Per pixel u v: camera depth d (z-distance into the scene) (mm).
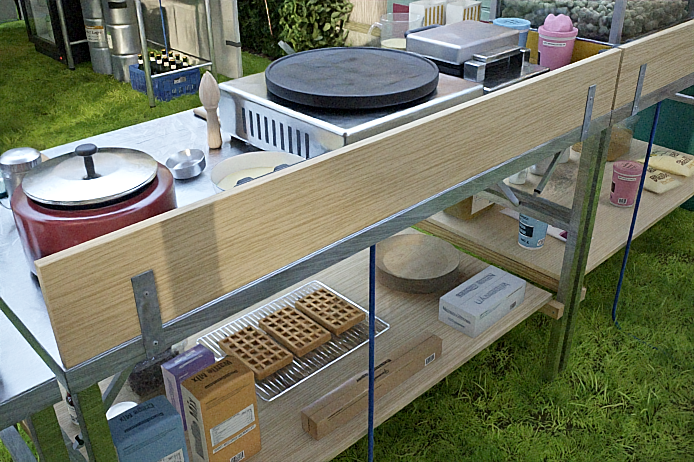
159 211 992
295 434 1450
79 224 924
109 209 946
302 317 1743
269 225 985
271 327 1705
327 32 5219
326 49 1546
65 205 931
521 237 2103
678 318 2314
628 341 2193
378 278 1921
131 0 4472
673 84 1836
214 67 4379
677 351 2138
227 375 1290
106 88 4569
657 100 1798
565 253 1822
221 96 1433
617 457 1774
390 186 1145
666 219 2910
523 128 1375
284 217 1000
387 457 1779
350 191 1080
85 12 4677
